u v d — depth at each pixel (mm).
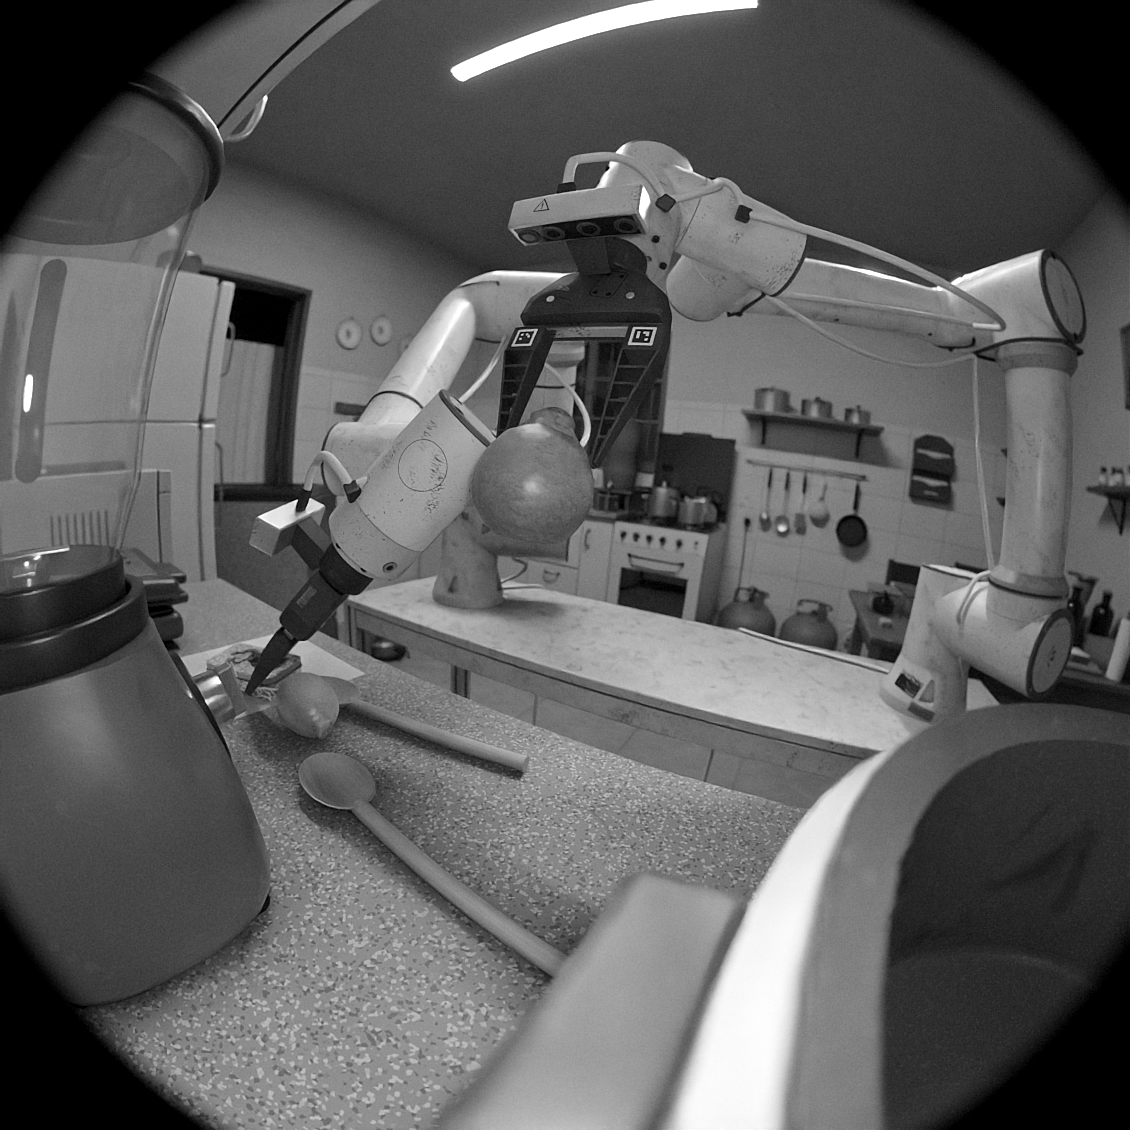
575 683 644
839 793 80
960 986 91
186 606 563
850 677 687
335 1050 107
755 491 2800
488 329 659
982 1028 69
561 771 345
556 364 687
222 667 213
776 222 279
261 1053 92
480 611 876
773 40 786
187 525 1094
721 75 1045
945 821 88
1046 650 356
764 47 835
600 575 2791
